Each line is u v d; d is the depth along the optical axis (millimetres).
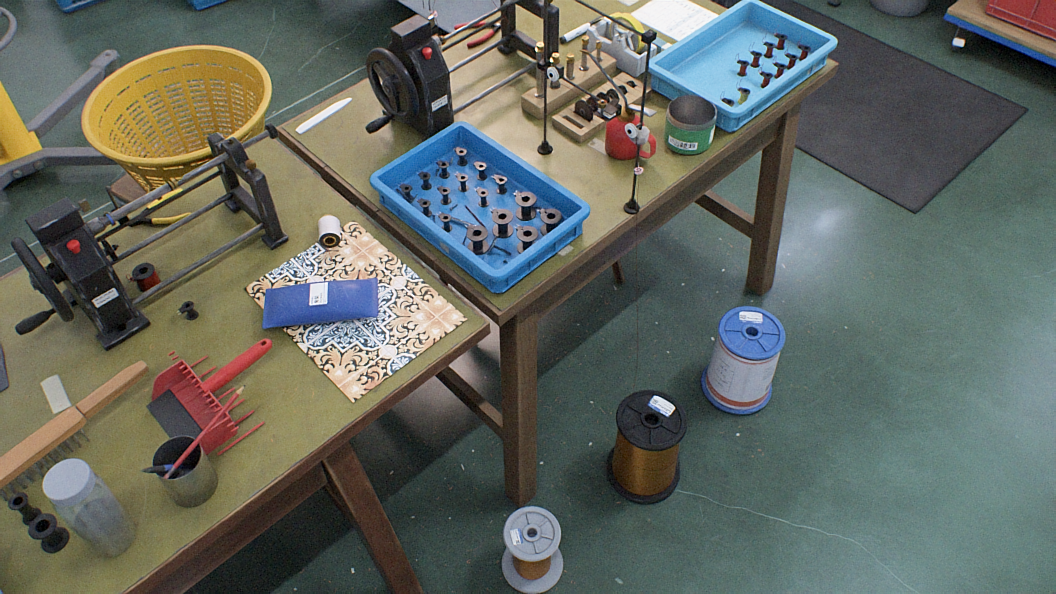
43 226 1383
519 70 1928
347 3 3557
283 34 3430
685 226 2685
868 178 2786
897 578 1961
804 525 2049
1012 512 2052
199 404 1440
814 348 2374
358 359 1490
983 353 2344
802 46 1958
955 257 2566
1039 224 2640
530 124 1879
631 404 2012
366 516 1644
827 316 2442
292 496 1480
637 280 2551
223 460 1375
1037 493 2081
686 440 2205
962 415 2224
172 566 1286
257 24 3482
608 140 1780
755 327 2138
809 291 2503
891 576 1965
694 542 2032
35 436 1347
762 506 2083
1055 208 2680
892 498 2085
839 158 2851
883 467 2138
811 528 2044
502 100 1935
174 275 1570
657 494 2097
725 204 2420
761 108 1865
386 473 2174
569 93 1905
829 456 2163
